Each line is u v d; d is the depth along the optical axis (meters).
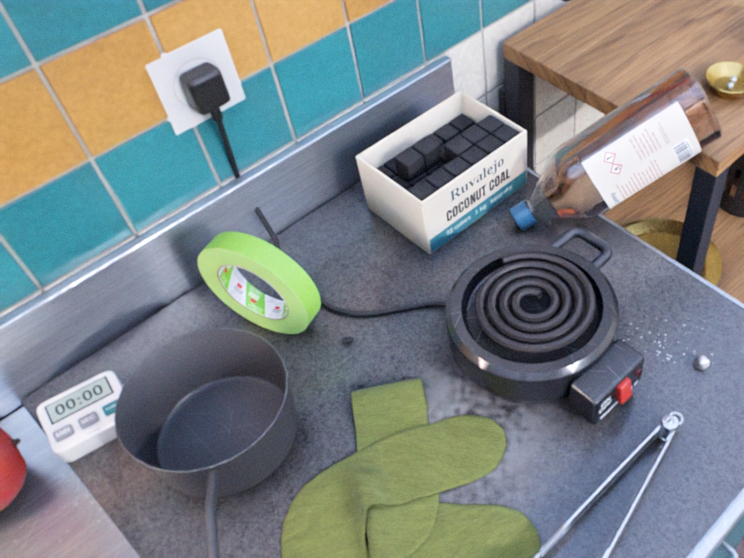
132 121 0.722
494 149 0.885
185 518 0.699
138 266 0.797
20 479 0.693
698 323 0.832
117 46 0.674
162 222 0.808
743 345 0.814
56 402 0.749
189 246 0.832
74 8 0.631
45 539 0.699
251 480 0.689
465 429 0.750
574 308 0.749
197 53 0.733
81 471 0.727
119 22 0.664
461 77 1.034
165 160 0.770
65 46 0.642
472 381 0.787
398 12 0.890
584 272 0.788
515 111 1.105
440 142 0.930
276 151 0.872
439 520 0.694
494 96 1.110
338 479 0.715
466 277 0.780
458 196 0.870
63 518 0.712
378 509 0.686
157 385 0.722
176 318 0.837
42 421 0.737
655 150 0.847
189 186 0.808
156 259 0.809
